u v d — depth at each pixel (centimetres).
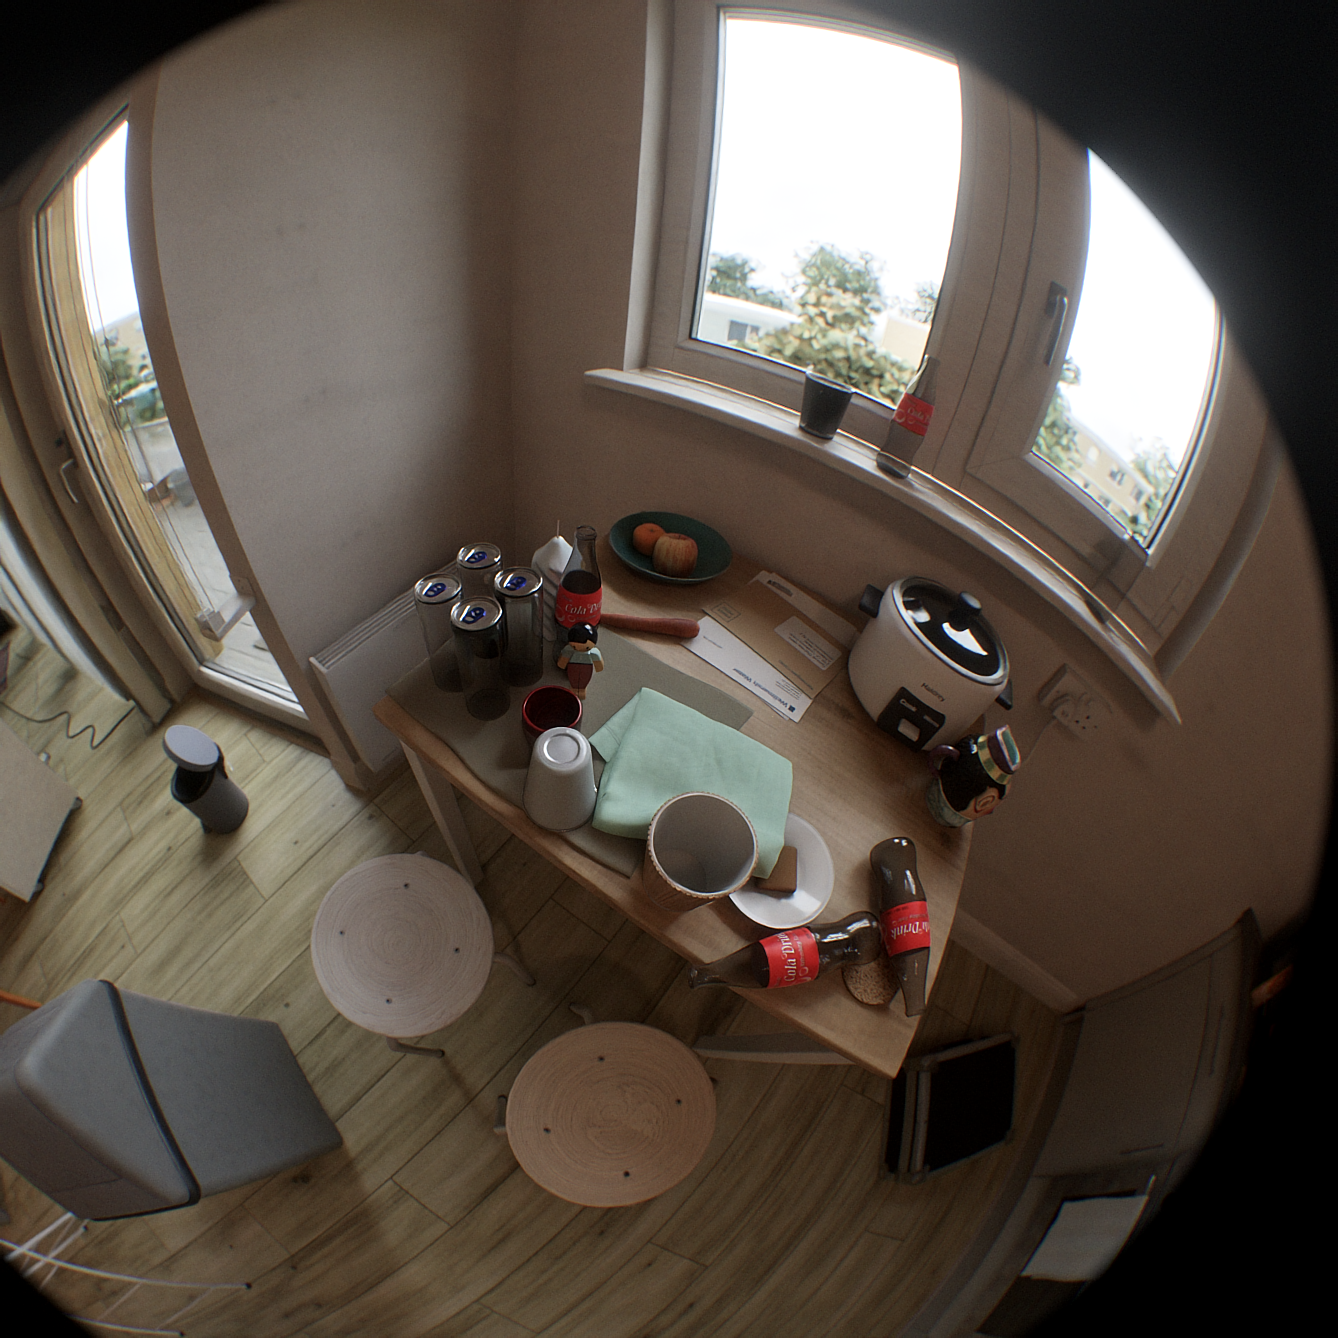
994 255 24.4
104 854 112.5
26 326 33.1
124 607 116.3
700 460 81.7
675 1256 60.6
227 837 122.8
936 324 41.7
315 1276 48.2
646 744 56.5
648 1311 49.2
